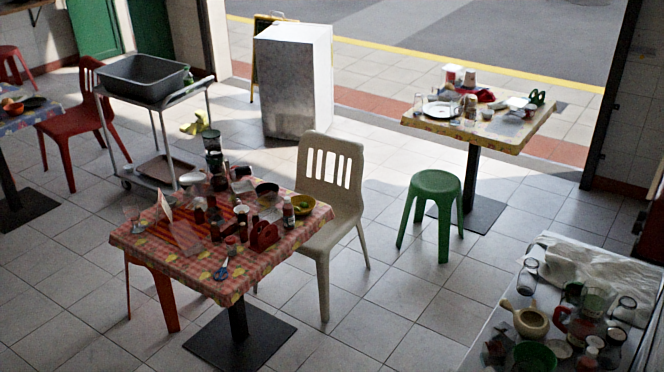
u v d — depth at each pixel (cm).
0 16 559.8
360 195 300.2
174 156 420.8
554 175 413.8
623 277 185.6
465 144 456.9
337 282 322.3
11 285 326.9
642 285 181.6
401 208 382.9
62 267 339.3
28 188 414.6
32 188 414.6
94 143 473.9
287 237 236.3
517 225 363.7
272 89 447.6
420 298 309.9
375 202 389.7
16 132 495.1
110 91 365.3
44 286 325.5
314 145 305.4
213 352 280.3
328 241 281.5
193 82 373.6
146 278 329.2
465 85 362.3
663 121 353.3
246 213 242.4
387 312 301.5
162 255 228.3
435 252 342.8
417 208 360.4
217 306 308.4
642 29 337.0
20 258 347.5
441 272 327.4
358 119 500.5
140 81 380.1
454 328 290.9
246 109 524.0
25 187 417.5
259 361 274.9
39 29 595.6
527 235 354.7
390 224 367.9
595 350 141.2
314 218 247.3
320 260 276.6
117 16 641.1
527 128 314.7
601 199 386.2
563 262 184.2
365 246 318.4
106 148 465.9
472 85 360.9
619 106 364.0
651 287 180.4
